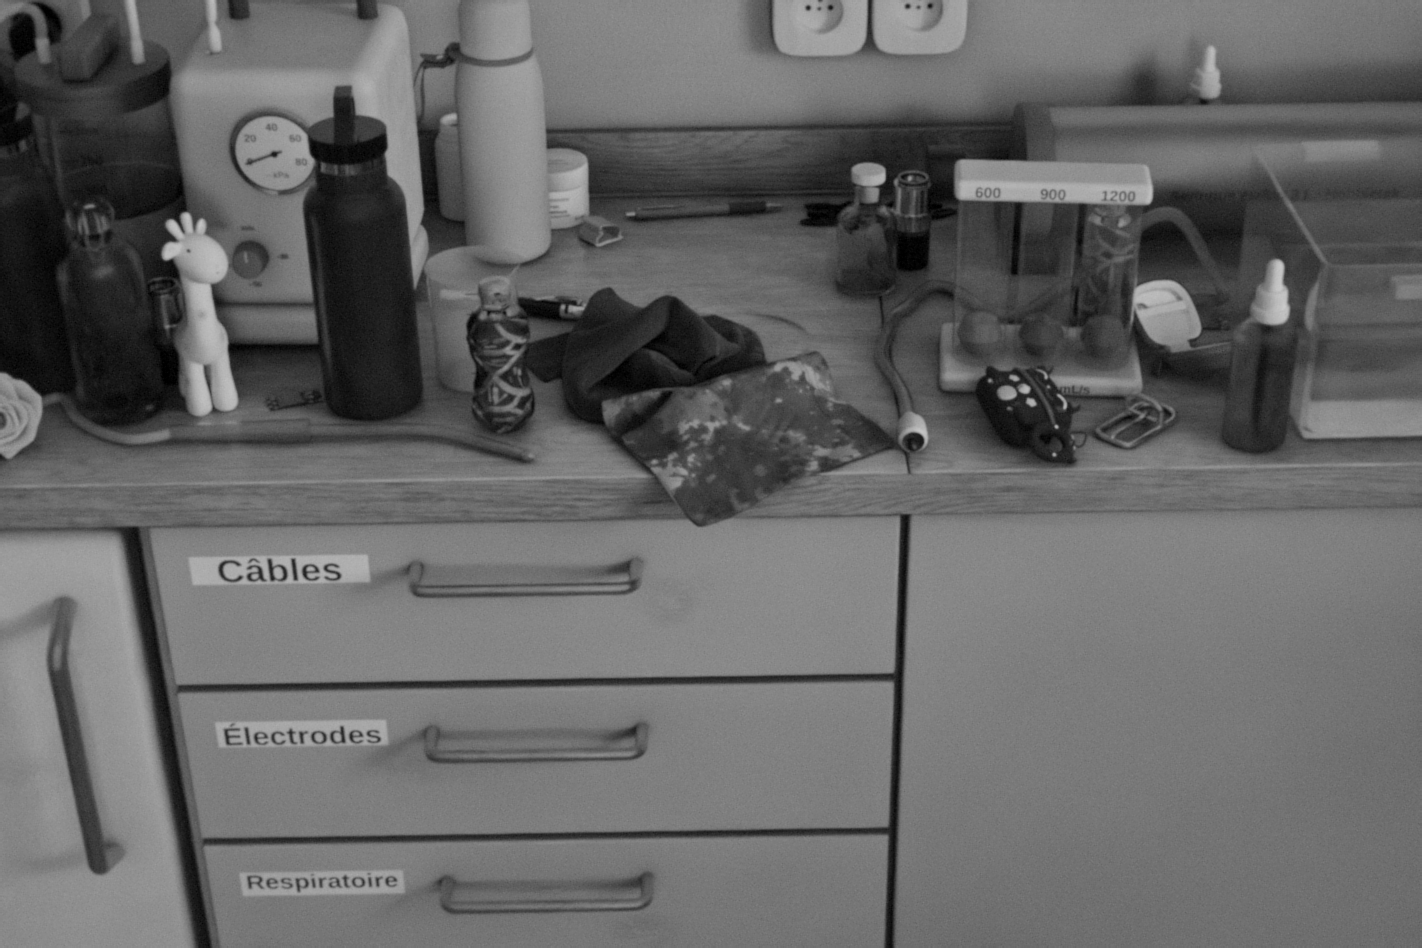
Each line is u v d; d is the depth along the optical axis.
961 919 1.786
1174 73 1.924
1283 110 1.800
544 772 1.704
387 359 1.594
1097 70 1.922
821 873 1.759
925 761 1.702
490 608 1.625
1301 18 1.899
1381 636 1.645
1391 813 1.733
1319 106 1.806
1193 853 1.752
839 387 1.655
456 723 1.679
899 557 1.631
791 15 1.872
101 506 1.554
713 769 1.704
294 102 1.603
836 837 1.741
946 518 1.588
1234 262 1.831
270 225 1.655
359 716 1.675
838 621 1.634
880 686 1.665
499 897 1.769
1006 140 1.940
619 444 1.586
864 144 1.941
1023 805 1.725
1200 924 1.790
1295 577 1.617
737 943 1.797
